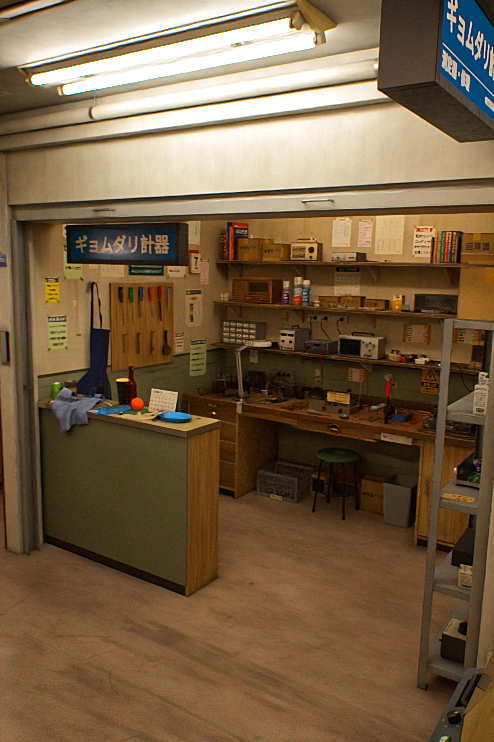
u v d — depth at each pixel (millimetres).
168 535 3347
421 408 4511
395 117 2232
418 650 2929
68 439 3695
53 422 3751
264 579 3566
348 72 2188
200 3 1851
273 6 1845
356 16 1918
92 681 2656
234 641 2965
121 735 2354
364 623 3144
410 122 2205
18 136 3251
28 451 3758
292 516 4488
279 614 3207
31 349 3650
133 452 3412
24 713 2457
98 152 3039
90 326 4049
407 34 1425
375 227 4546
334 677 2720
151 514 3397
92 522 3672
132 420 3364
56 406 3675
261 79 2383
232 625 3098
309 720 2456
